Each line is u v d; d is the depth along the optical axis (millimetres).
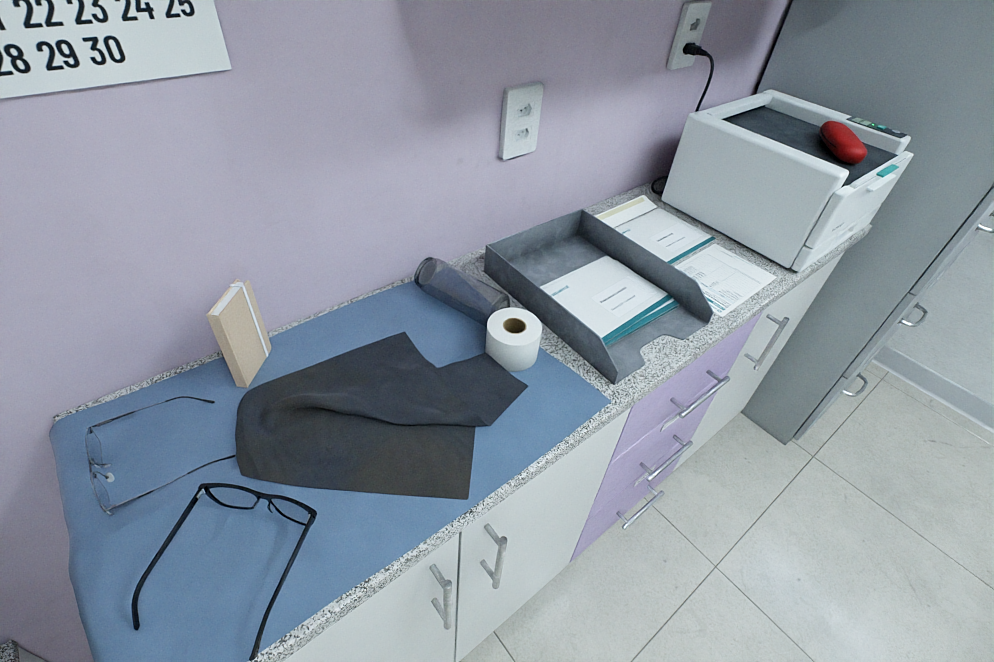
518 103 877
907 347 2013
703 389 1169
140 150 575
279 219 730
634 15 953
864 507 1612
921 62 1109
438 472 656
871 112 1213
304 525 589
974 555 1521
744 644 1296
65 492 602
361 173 773
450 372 765
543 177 1050
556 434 715
